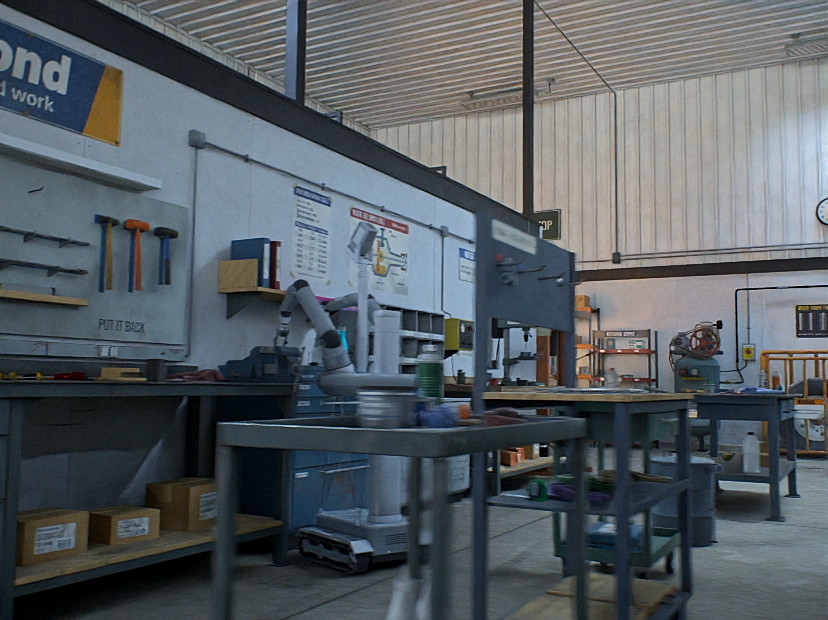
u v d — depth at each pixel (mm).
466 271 7736
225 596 1481
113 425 4091
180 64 4542
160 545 3428
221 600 1479
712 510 4735
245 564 4098
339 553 3992
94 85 4052
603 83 12808
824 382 10562
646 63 12033
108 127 4120
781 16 10477
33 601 3366
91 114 4030
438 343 6650
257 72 12453
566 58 11905
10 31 3658
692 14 10408
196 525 3796
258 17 10694
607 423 3636
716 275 12067
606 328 12790
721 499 6714
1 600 2768
